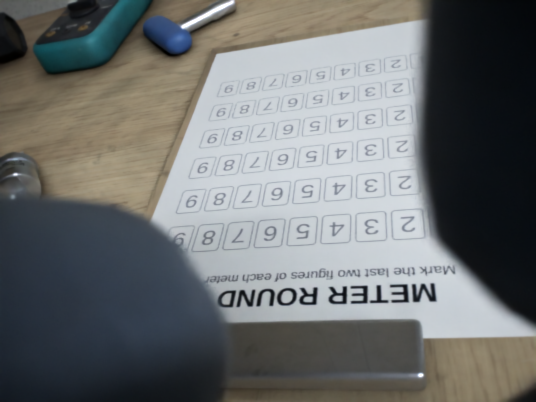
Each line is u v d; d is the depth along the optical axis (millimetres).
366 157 303
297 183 302
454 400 194
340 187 291
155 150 372
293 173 309
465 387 196
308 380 204
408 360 197
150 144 379
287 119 351
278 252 267
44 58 496
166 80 445
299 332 217
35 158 405
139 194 339
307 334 215
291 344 214
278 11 490
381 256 249
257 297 250
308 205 286
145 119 407
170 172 340
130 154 376
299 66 398
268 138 341
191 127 373
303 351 210
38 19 651
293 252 265
